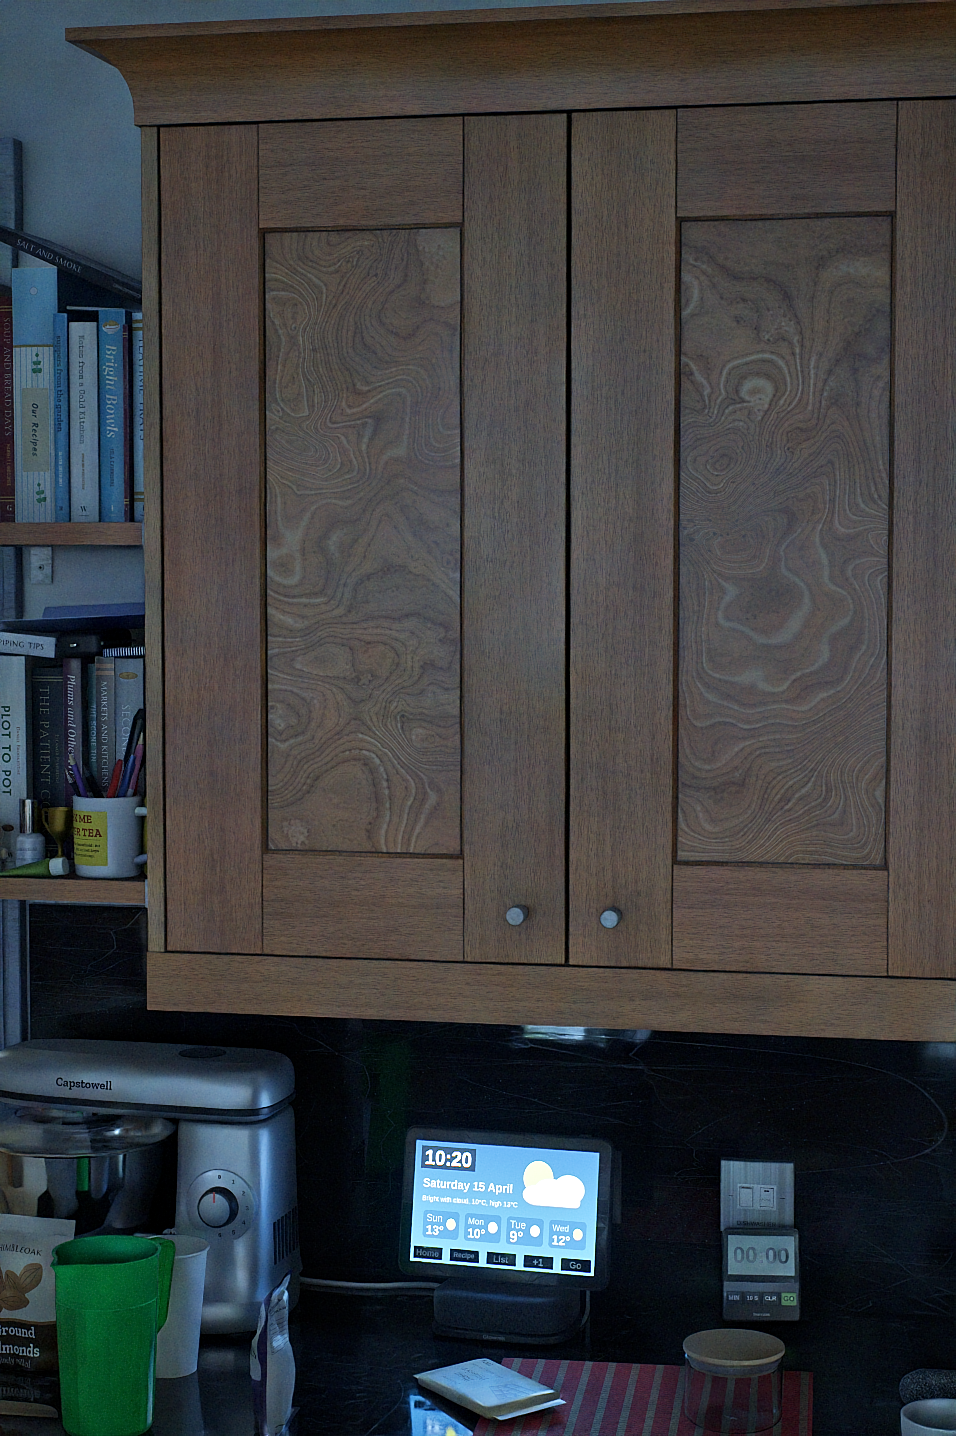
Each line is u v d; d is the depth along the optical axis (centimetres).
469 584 262.8
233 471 267.3
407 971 267.0
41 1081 288.5
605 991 262.6
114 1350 247.7
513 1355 276.3
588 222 257.6
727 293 255.9
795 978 258.4
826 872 257.0
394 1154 302.3
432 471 263.5
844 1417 256.6
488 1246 282.8
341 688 267.2
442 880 265.5
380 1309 292.9
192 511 268.5
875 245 252.5
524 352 259.9
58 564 308.3
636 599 259.2
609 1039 295.8
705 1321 288.4
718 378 256.7
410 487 264.1
